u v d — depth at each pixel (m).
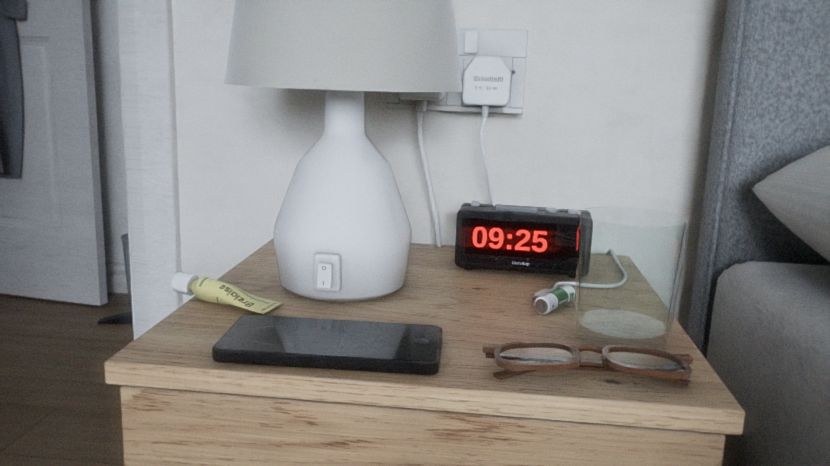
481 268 0.704
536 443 0.448
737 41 0.678
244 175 0.842
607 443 0.442
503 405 0.441
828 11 0.657
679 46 0.761
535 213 0.689
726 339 0.665
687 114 0.775
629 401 0.433
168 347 0.491
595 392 0.444
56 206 2.183
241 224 0.855
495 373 0.462
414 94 0.738
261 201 0.847
